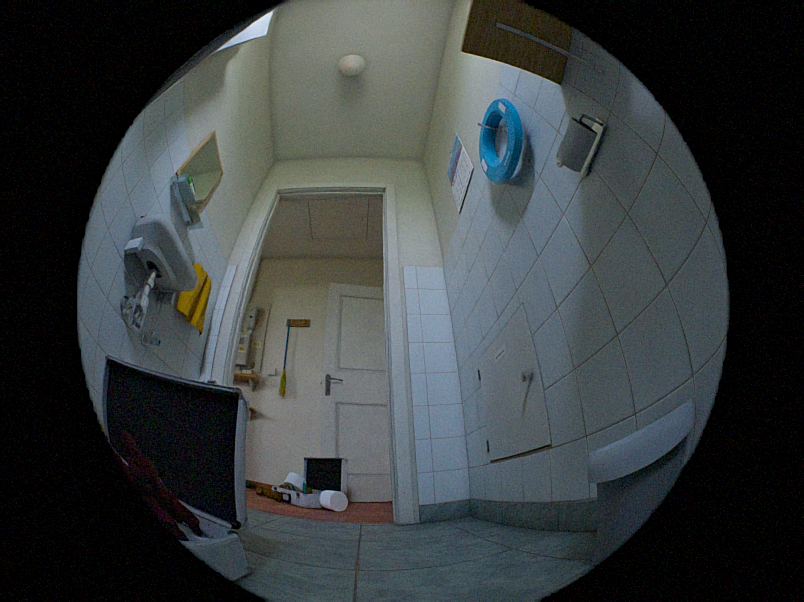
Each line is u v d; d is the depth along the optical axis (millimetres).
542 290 692
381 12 1083
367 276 3226
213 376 1185
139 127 376
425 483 1064
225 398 431
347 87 1693
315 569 339
